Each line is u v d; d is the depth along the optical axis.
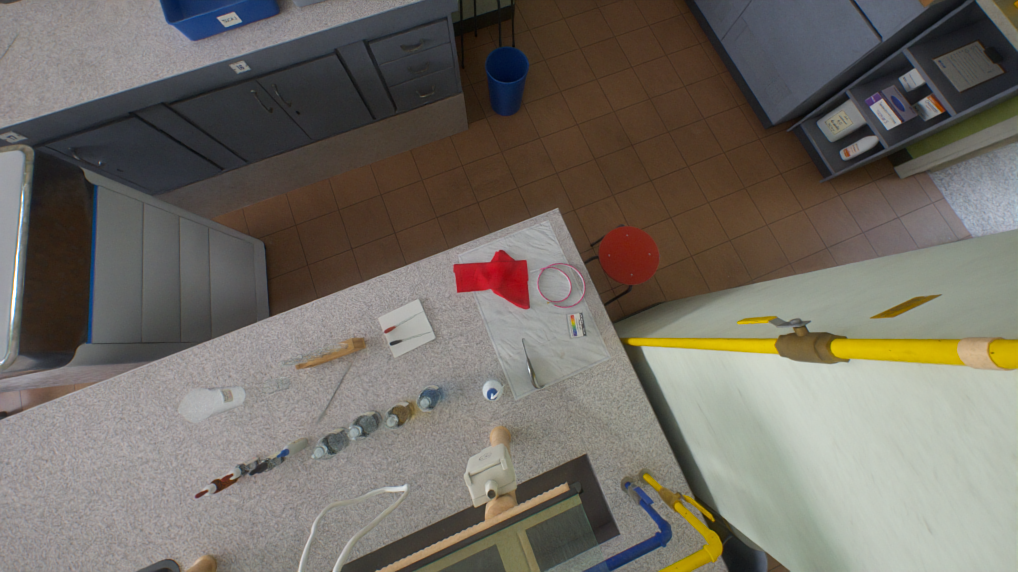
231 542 0.881
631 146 2.125
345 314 1.007
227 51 1.186
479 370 0.982
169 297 1.291
